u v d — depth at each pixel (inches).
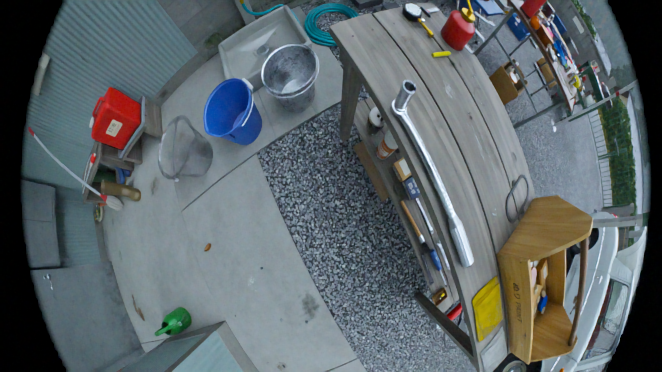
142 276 34.89
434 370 33.33
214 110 32.20
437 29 15.72
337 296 36.09
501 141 14.41
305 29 42.05
